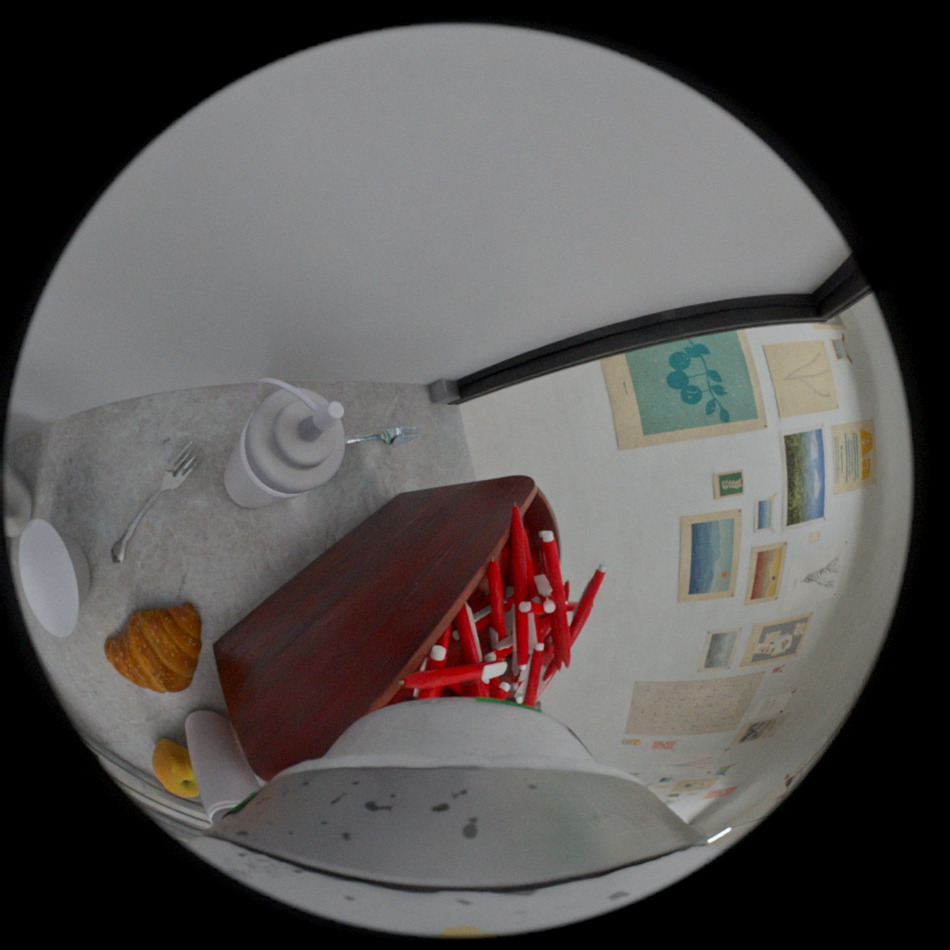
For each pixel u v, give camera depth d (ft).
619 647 3.799
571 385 3.735
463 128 0.176
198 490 0.682
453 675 0.404
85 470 0.306
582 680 4.297
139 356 0.348
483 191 0.331
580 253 0.550
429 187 0.306
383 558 0.786
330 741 0.266
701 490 2.829
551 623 0.749
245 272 0.353
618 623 3.790
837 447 1.158
